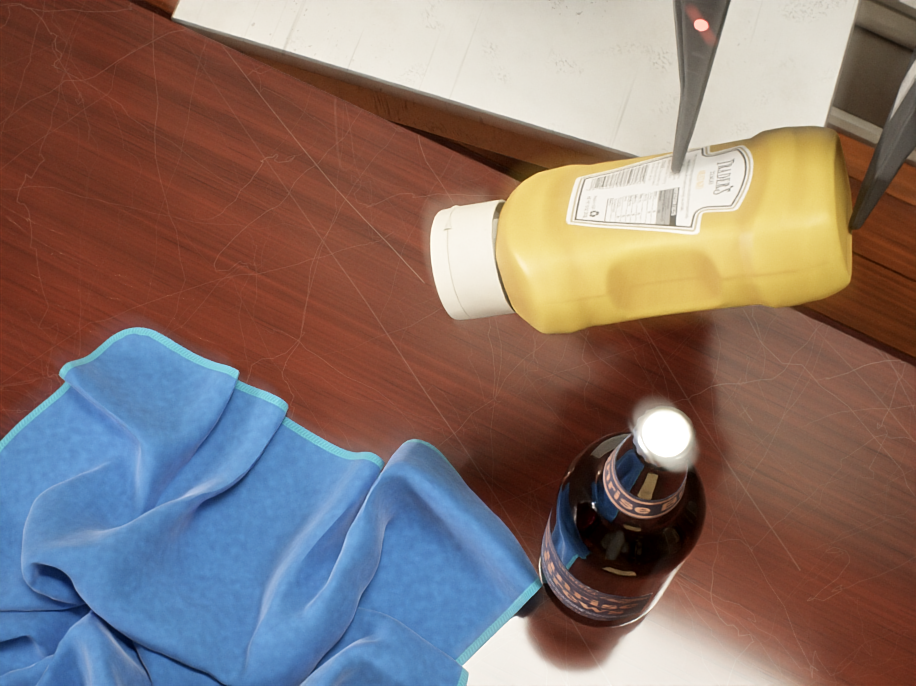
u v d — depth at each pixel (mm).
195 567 838
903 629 844
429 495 827
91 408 867
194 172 911
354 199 908
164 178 910
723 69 1001
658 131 988
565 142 994
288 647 806
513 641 840
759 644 841
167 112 921
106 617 804
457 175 913
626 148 985
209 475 856
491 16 1009
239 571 844
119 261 896
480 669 836
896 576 852
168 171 911
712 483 865
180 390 869
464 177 912
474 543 828
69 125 918
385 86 1000
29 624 819
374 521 823
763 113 993
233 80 928
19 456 862
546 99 993
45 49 932
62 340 882
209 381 867
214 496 856
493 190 910
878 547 856
